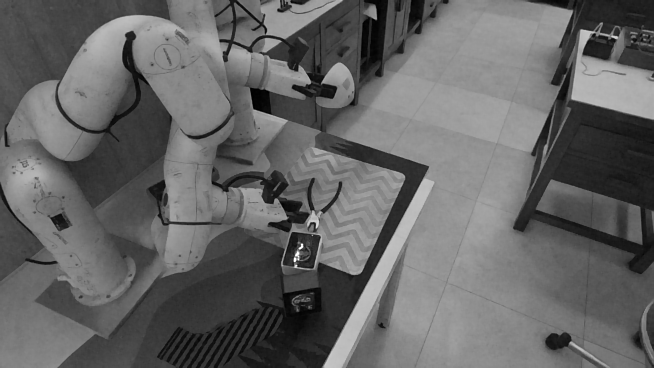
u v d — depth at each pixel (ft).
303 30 6.168
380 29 9.791
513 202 7.249
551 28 13.253
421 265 6.232
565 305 5.720
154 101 3.358
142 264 2.720
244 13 3.129
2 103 2.326
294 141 3.823
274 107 6.312
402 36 11.184
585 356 4.830
